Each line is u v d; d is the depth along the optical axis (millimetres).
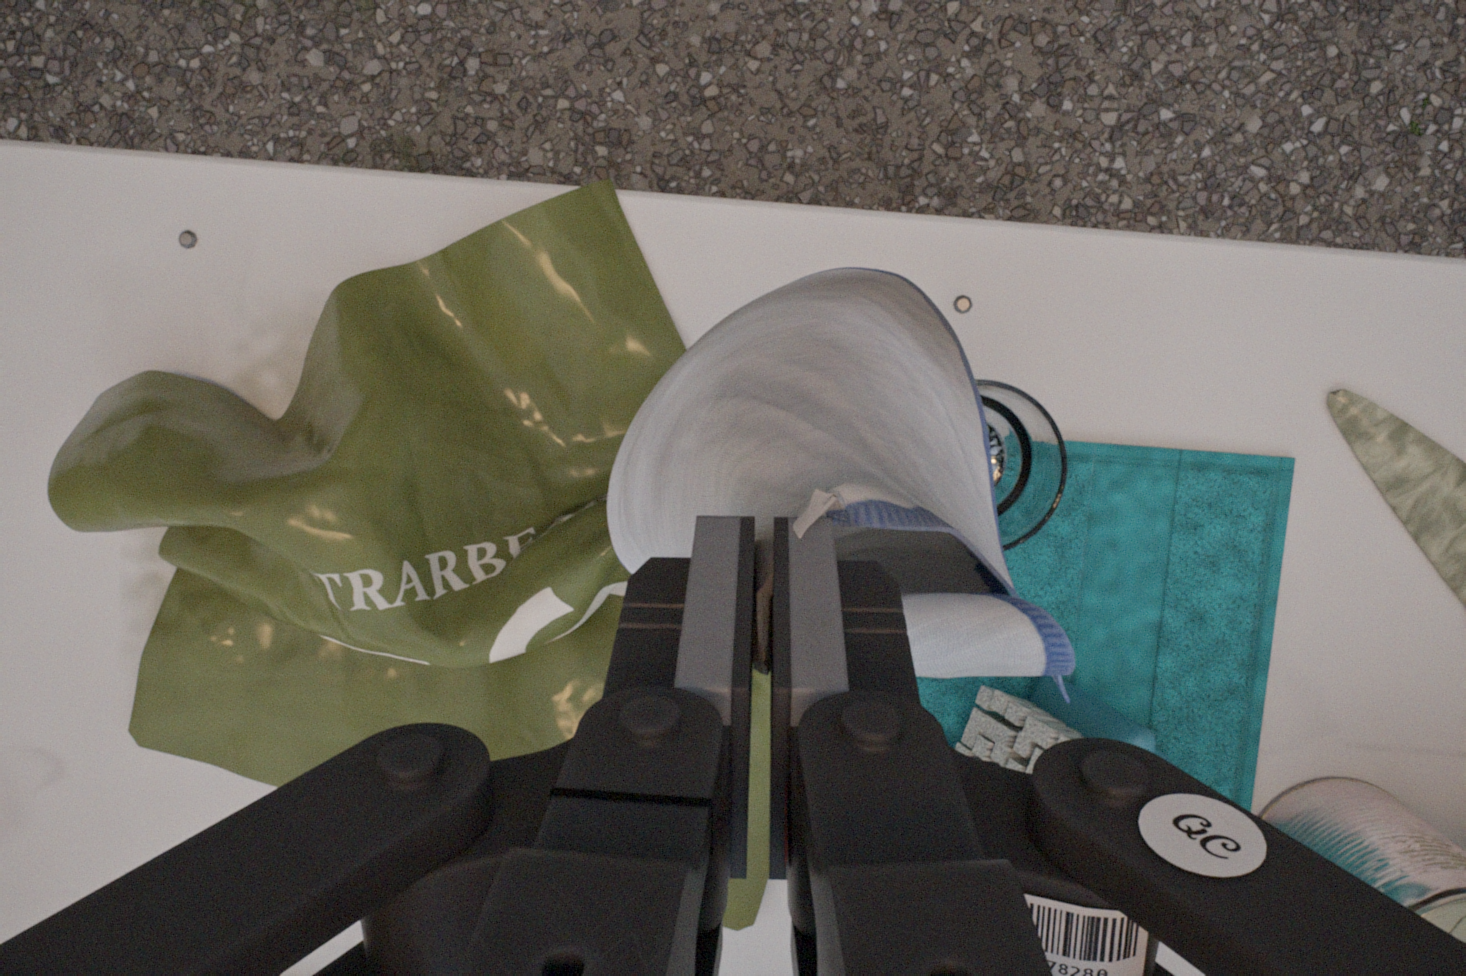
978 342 497
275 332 508
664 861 80
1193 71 1345
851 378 214
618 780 94
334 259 504
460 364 497
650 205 497
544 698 496
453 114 1381
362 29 1375
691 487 183
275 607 481
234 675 508
